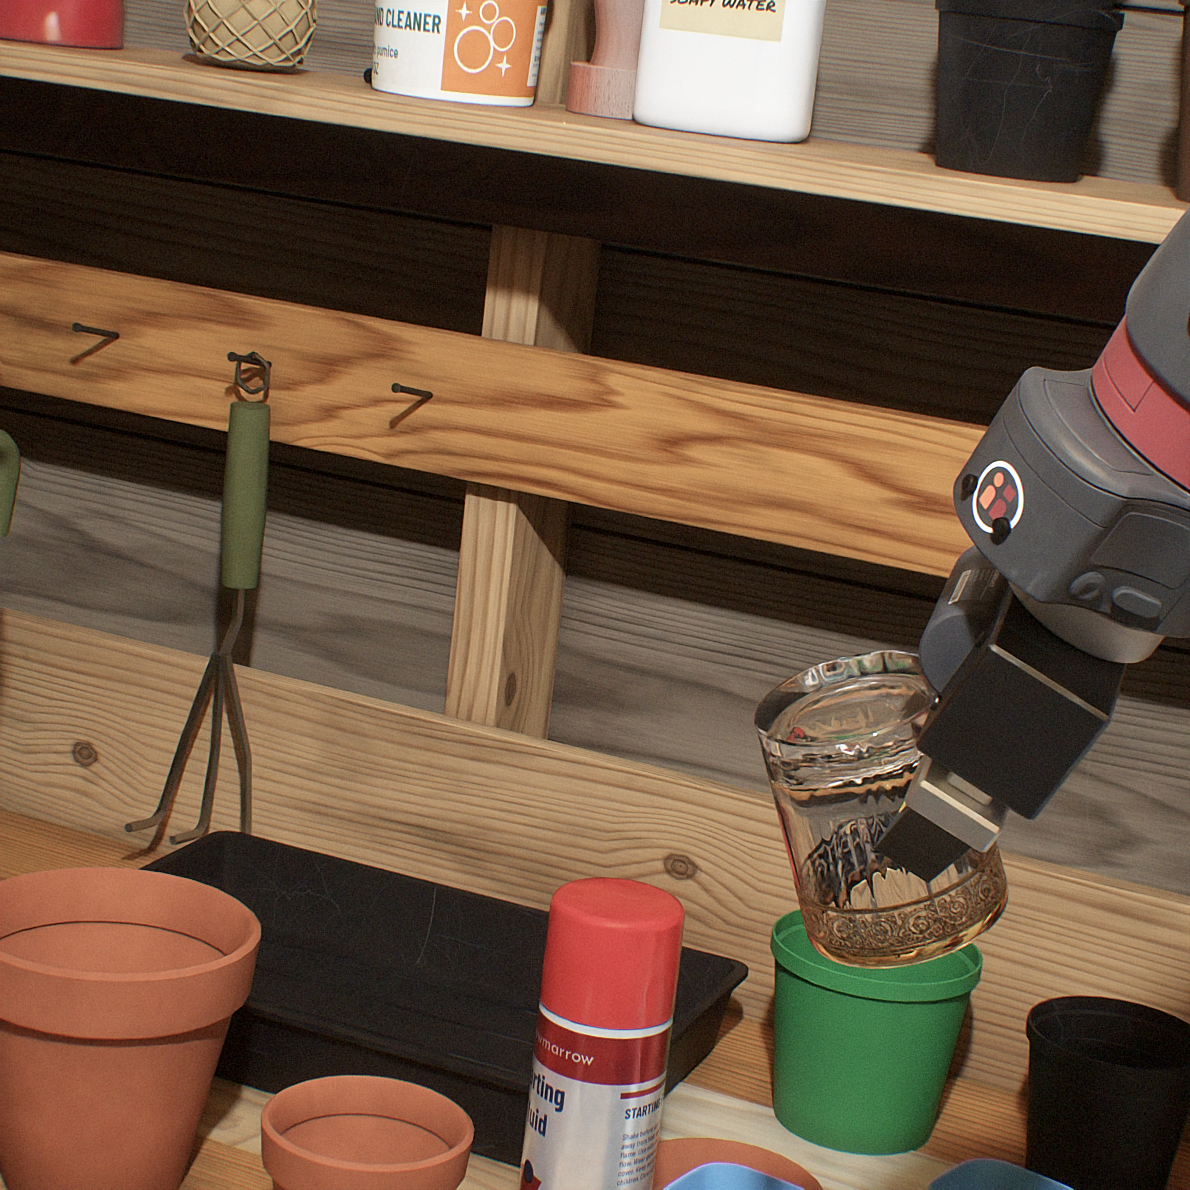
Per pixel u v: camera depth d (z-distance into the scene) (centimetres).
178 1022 124.5
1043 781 84.5
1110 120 154.7
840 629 167.3
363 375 166.6
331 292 179.2
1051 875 152.5
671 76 144.4
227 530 169.4
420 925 163.6
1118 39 153.7
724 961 156.2
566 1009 121.2
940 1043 144.2
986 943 155.0
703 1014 148.4
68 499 191.5
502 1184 136.7
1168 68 152.8
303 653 185.0
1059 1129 140.9
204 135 166.5
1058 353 158.3
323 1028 140.2
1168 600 82.7
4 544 194.7
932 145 159.5
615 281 170.0
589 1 161.0
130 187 184.7
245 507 168.7
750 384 157.3
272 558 184.8
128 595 190.6
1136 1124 139.3
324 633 184.0
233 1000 127.3
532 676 173.2
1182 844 160.1
